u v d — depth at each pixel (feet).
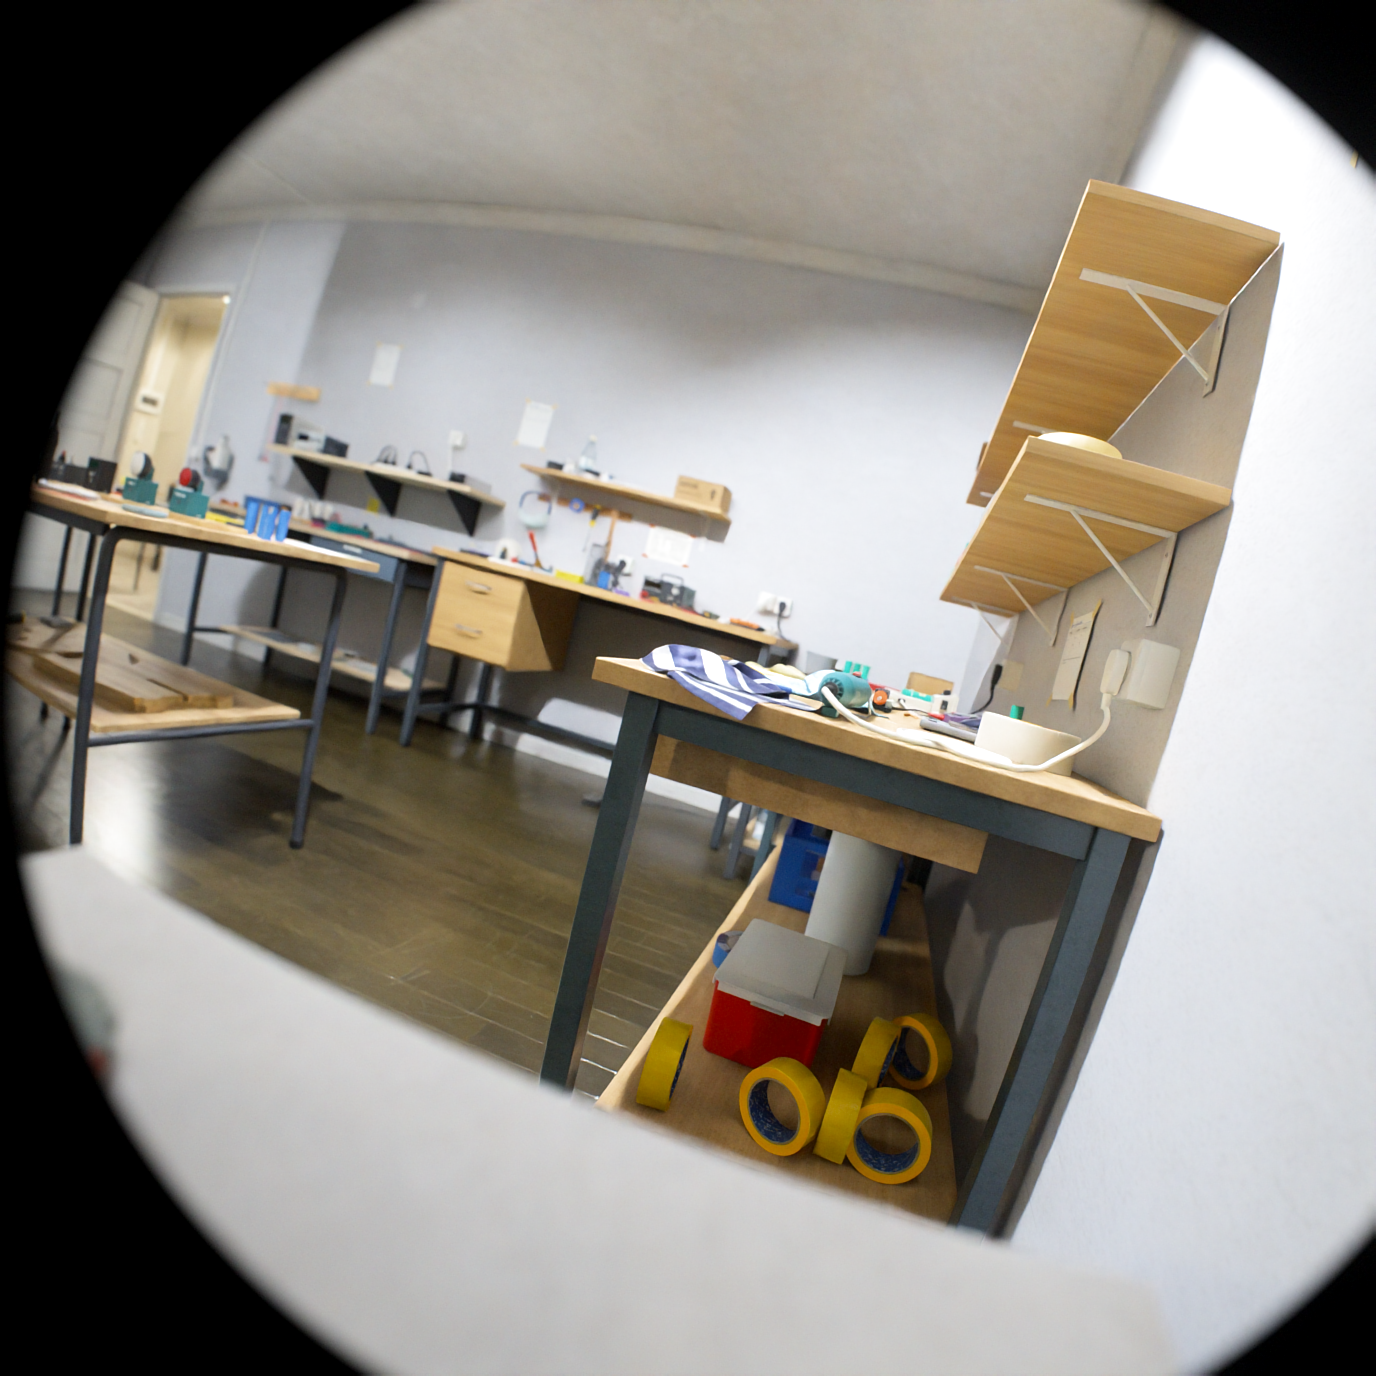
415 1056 0.617
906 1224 0.576
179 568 12.047
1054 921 2.935
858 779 2.335
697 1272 0.475
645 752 2.436
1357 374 1.544
